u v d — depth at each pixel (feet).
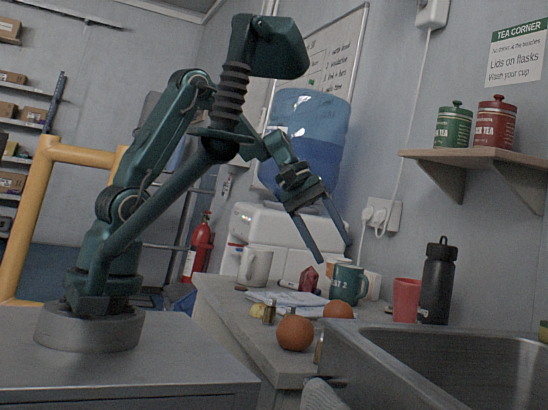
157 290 15.472
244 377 2.746
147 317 3.528
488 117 3.918
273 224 5.597
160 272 15.532
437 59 5.621
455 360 2.971
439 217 4.880
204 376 2.668
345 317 3.771
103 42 22.209
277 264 5.566
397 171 5.755
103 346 2.749
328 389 2.213
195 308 4.947
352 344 2.394
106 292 2.825
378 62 6.885
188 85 3.247
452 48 5.419
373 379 2.295
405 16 6.541
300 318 3.198
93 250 2.882
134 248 2.972
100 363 2.609
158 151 3.107
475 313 4.152
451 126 4.347
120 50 22.453
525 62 4.374
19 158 19.173
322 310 4.159
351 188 6.635
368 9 7.608
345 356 2.550
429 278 3.832
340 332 2.547
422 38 6.023
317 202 7.294
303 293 4.606
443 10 5.587
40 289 13.893
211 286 4.570
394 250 5.405
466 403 2.951
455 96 5.152
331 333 2.732
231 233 6.224
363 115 6.873
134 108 22.423
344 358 2.554
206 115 17.457
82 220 21.131
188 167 2.143
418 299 4.274
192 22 23.762
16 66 20.783
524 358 3.112
